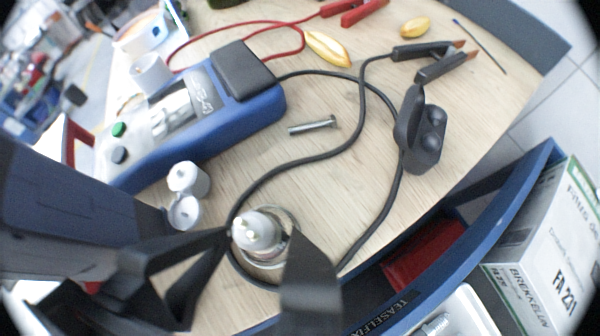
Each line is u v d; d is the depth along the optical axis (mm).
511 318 128
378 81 201
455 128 169
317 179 162
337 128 181
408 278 366
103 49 2478
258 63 166
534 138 259
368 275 442
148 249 74
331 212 150
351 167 164
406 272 369
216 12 323
